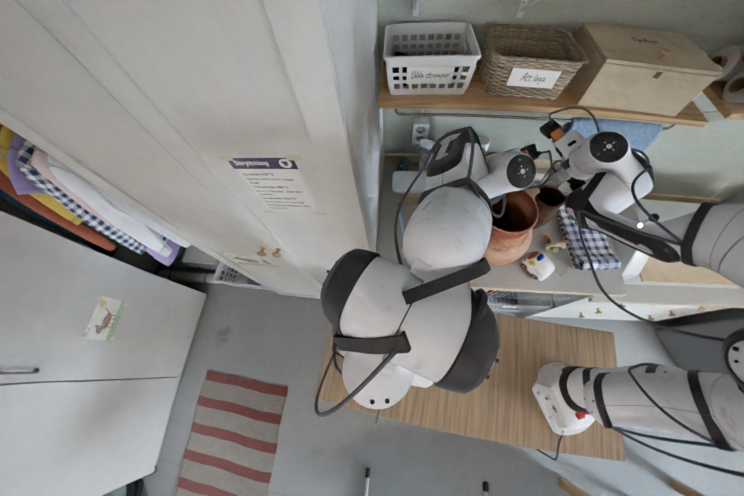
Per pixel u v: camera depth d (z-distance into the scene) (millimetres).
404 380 304
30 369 825
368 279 276
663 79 532
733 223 294
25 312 816
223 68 318
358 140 509
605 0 572
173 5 248
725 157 930
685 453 1219
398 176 1061
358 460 1410
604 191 497
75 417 971
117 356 1190
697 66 500
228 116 394
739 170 976
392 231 1079
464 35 691
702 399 324
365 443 1448
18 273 796
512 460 1331
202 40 285
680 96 556
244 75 326
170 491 1377
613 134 461
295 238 834
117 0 241
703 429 326
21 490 791
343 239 798
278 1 238
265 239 850
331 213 654
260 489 1362
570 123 743
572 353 813
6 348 760
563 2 598
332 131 395
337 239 804
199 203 680
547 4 610
